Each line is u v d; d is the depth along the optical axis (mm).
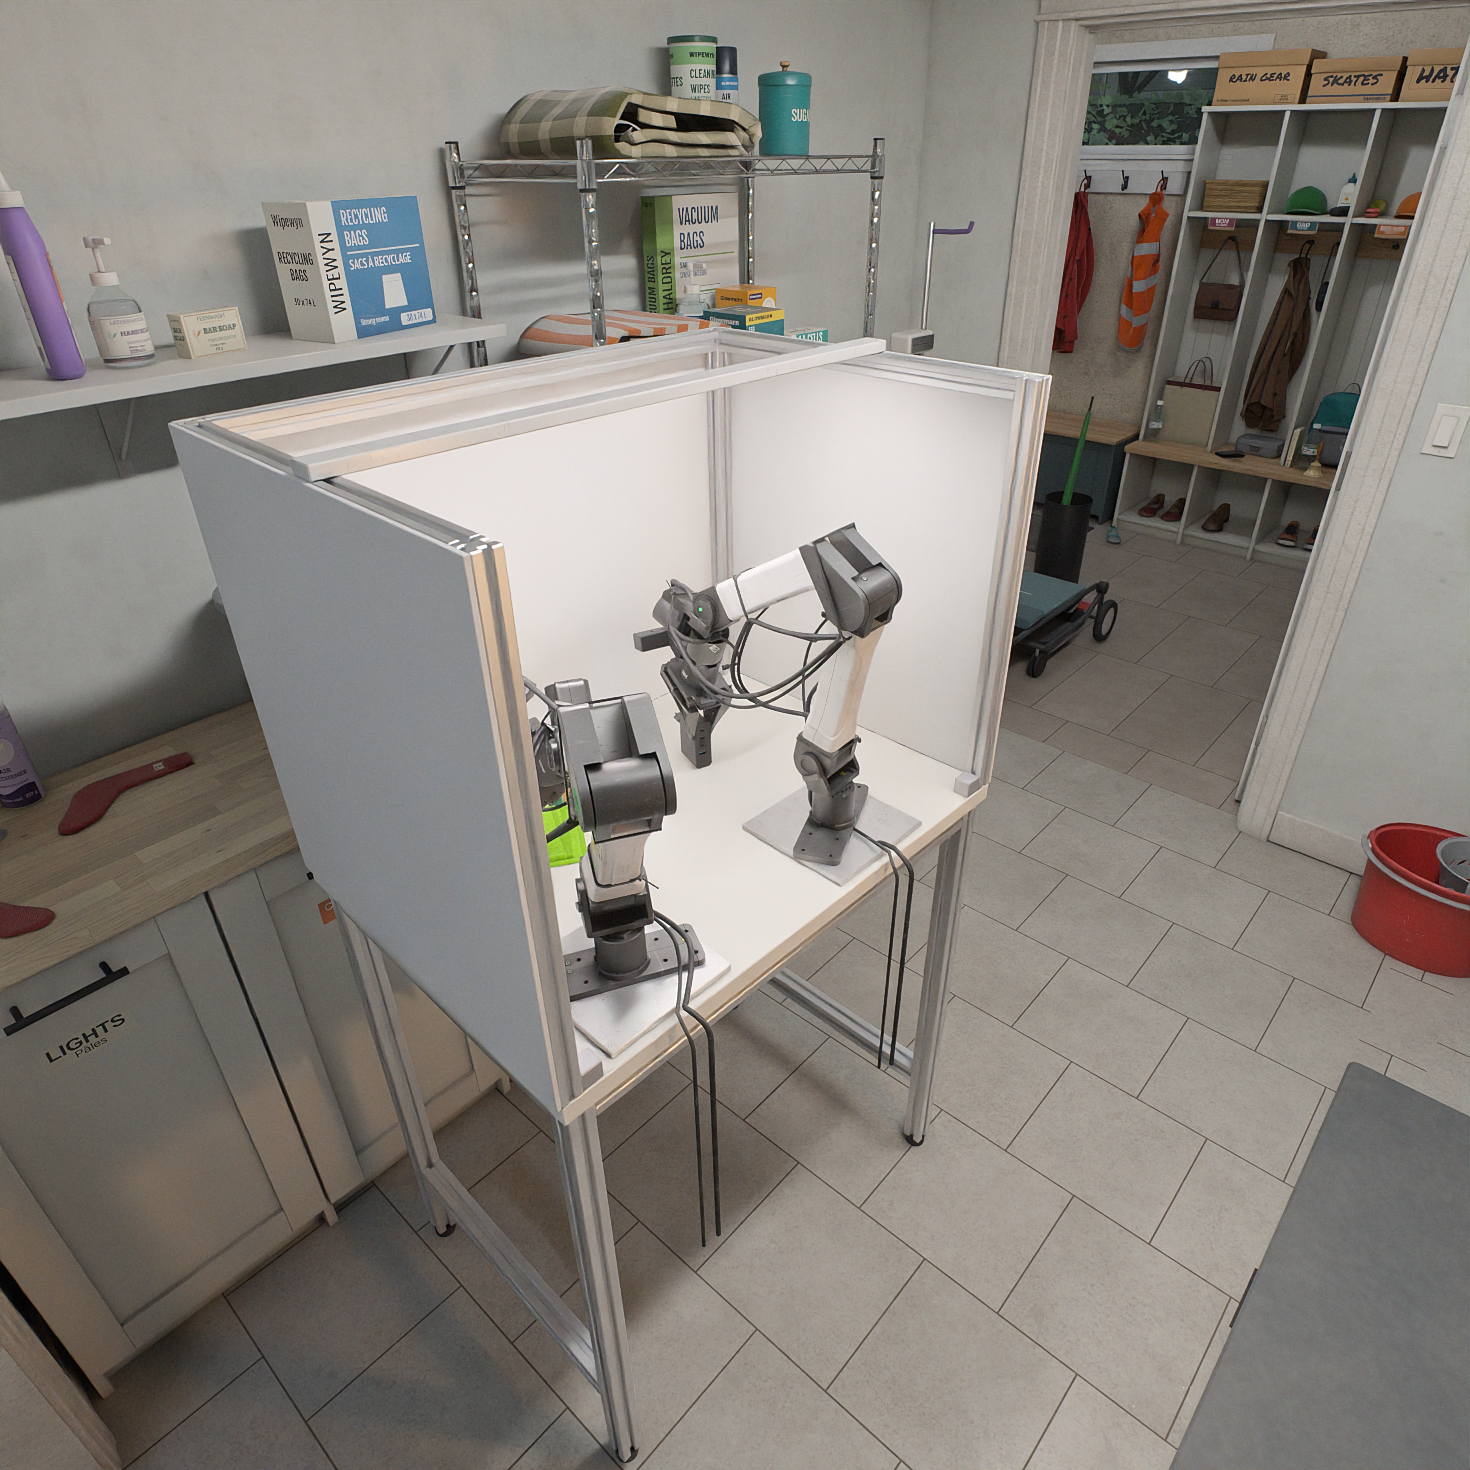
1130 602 4364
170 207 1459
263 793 1545
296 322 1544
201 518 1096
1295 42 4193
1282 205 4397
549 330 1854
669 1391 1606
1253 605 4326
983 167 2652
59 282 1390
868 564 1228
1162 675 3763
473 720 790
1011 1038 2240
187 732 1711
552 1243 1828
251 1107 1597
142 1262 1549
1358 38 4047
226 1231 1656
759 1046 2228
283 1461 1520
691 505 1678
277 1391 1608
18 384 1289
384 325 1600
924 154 2748
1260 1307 1701
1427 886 2303
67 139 1340
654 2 1952
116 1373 1632
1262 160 4423
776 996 2359
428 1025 1853
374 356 1535
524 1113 2078
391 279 1590
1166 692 3646
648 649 1528
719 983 1180
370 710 949
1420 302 2120
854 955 2476
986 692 1450
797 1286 1755
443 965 1101
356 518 799
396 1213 1882
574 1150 1088
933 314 2926
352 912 1294
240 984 1524
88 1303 1490
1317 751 2673
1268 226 4352
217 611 1723
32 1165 1355
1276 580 4572
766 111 1934
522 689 780
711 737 1672
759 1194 1912
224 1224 1648
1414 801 2553
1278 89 4090
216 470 997
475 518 1377
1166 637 4052
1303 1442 1520
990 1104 2086
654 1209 1886
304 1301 1737
